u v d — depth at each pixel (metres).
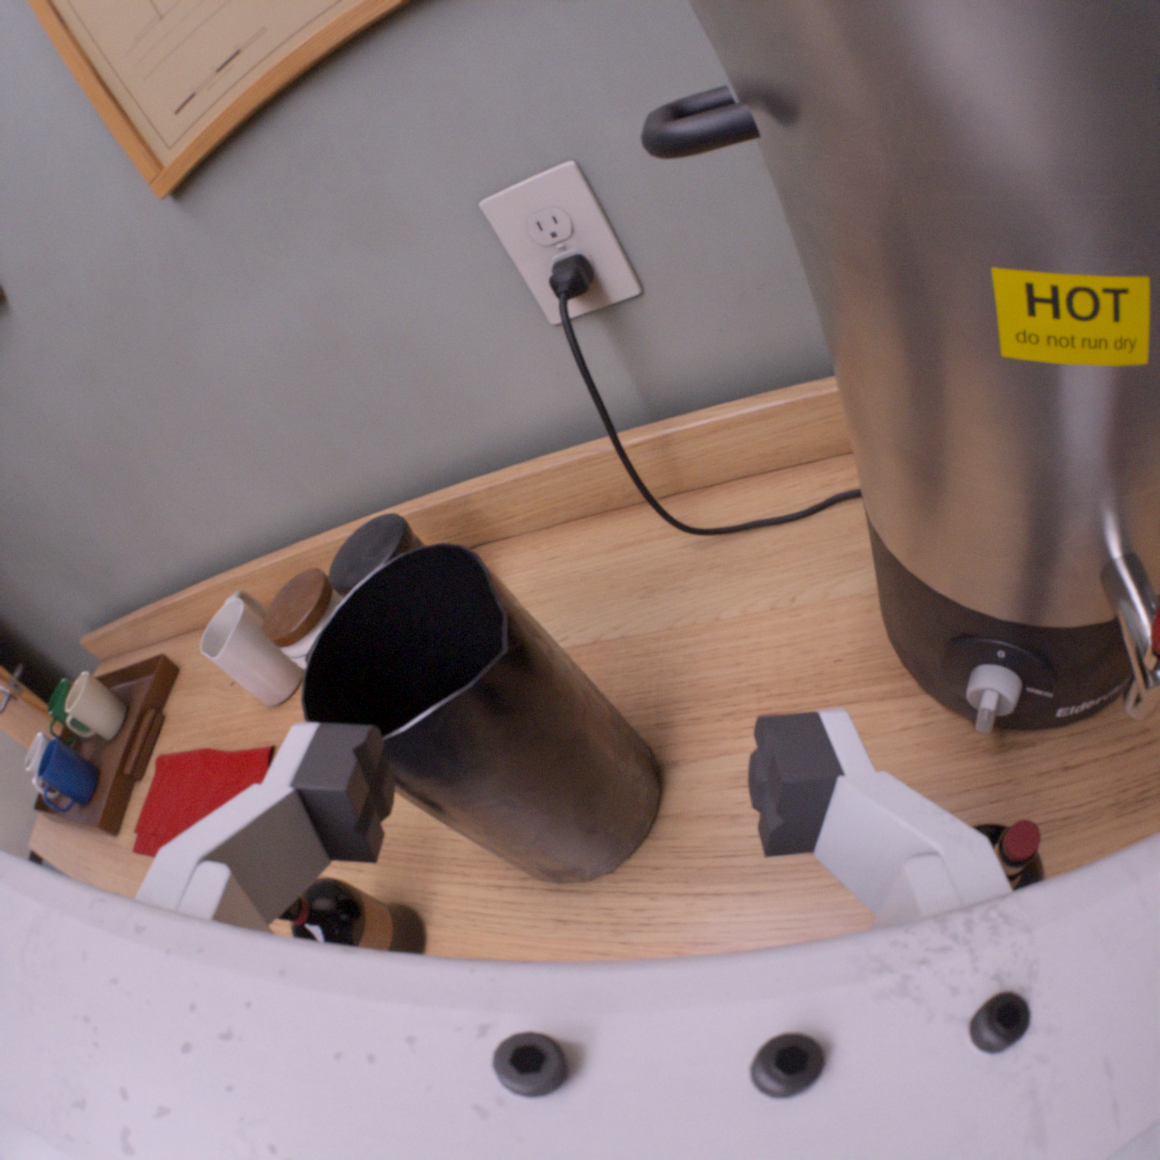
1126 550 0.174
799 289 0.436
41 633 1.168
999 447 0.175
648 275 0.449
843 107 0.121
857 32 0.095
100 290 0.465
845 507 0.472
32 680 1.500
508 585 0.596
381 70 0.322
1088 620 0.209
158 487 0.701
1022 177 0.100
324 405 0.582
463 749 0.262
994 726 0.314
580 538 0.592
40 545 0.855
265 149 0.368
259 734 0.637
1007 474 0.180
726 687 0.425
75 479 0.703
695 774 0.394
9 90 0.232
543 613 0.551
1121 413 0.135
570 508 0.599
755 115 0.161
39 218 0.379
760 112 0.156
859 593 0.419
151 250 0.435
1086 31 0.053
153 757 0.729
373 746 0.097
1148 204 0.082
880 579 0.334
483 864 0.418
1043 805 0.270
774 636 0.432
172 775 0.672
